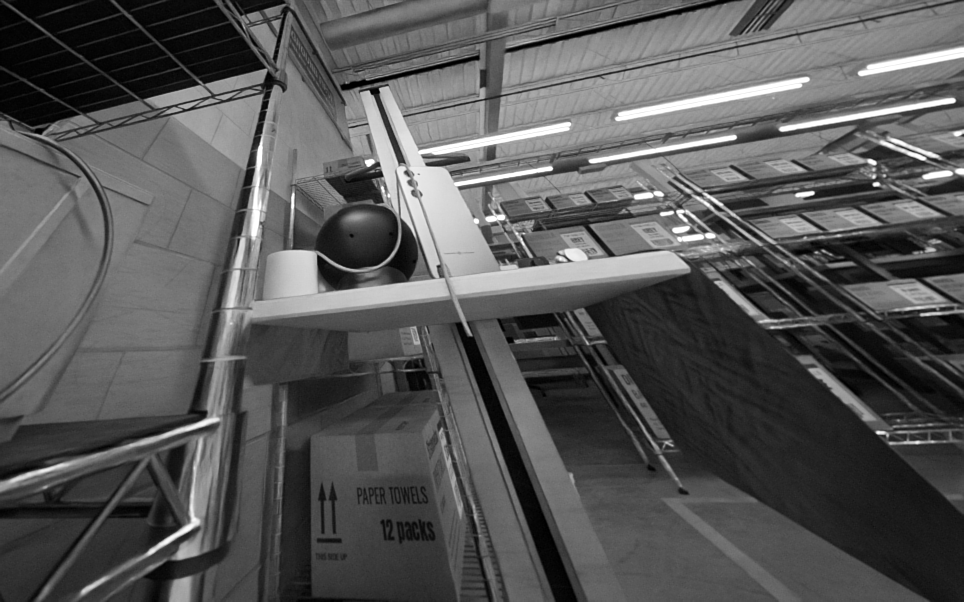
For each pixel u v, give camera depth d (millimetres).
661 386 324
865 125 4908
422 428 751
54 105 457
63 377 440
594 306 413
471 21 4260
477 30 4347
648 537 916
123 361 521
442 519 629
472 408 427
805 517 206
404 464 693
